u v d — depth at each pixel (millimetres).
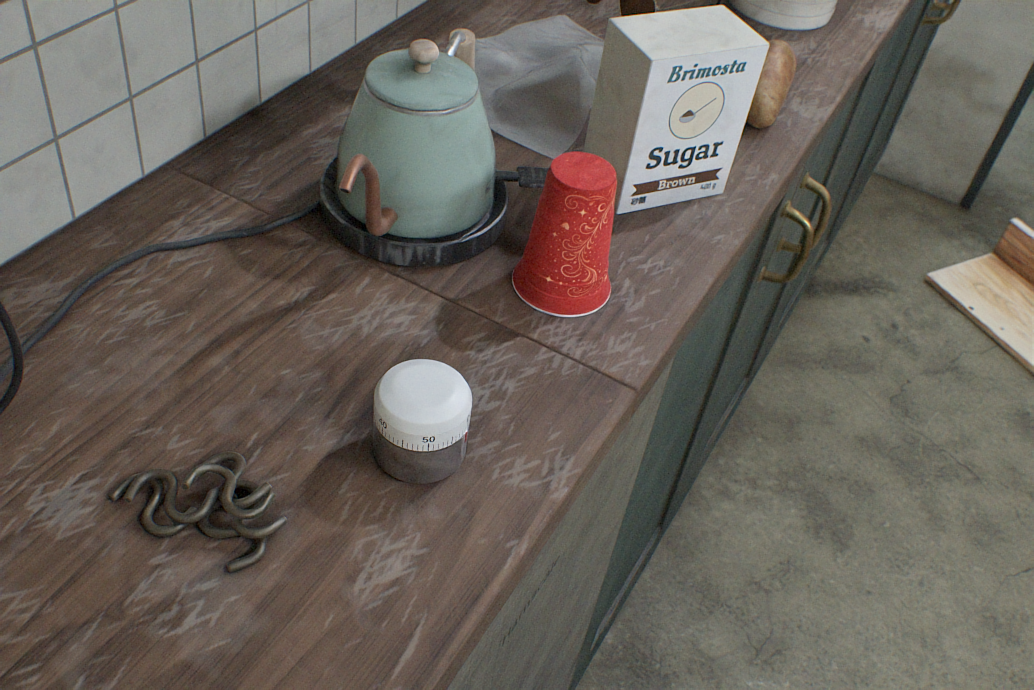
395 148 770
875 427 2027
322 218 848
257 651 568
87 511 620
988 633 1712
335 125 948
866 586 1751
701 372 1239
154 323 739
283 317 759
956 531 1861
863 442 1994
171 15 808
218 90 897
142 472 632
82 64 750
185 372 709
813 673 1620
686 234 891
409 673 570
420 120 759
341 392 713
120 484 630
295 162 899
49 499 623
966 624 1720
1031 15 2301
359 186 797
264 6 903
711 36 835
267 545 618
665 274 848
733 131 891
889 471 1947
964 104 2486
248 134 921
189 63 849
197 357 721
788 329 2208
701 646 1631
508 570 625
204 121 898
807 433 1993
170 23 810
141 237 804
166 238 807
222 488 629
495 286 812
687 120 857
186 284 772
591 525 867
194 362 717
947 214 2600
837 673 1625
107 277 768
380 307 779
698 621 1663
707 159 901
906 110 2564
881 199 2613
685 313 816
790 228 1440
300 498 645
